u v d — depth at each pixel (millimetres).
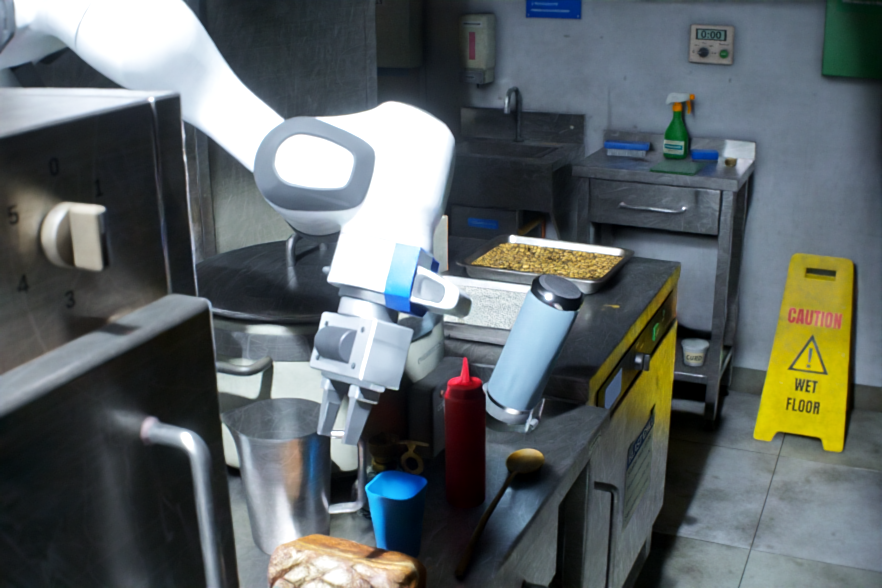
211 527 596
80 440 541
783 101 3367
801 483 3095
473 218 3539
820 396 3296
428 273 909
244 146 1040
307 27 2148
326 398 960
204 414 646
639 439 2125
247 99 1040
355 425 913
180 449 627
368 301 924
